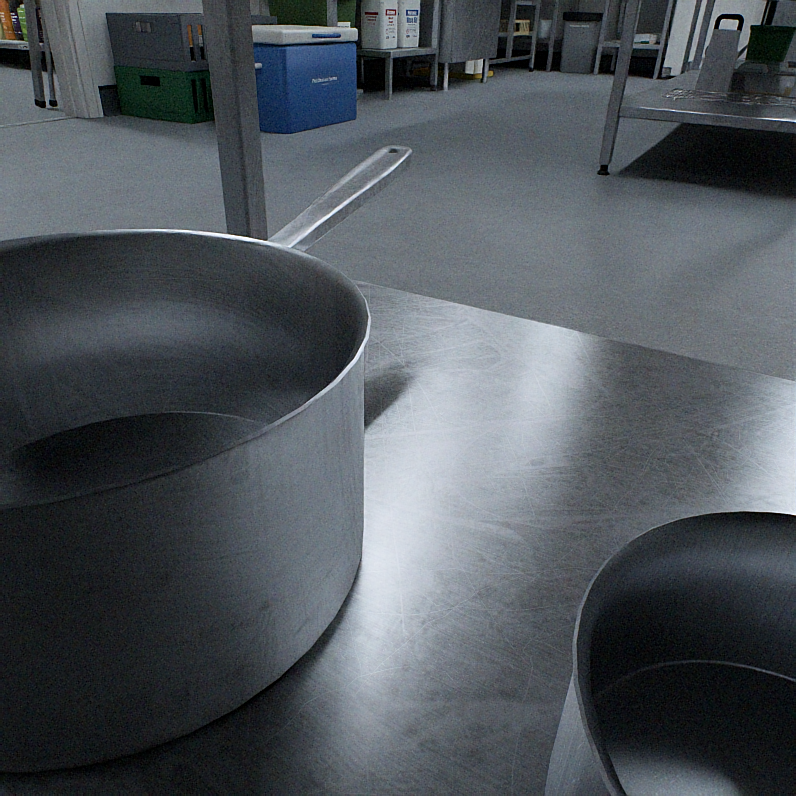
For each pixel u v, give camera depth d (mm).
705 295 1188
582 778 175
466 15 3831
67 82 2648
